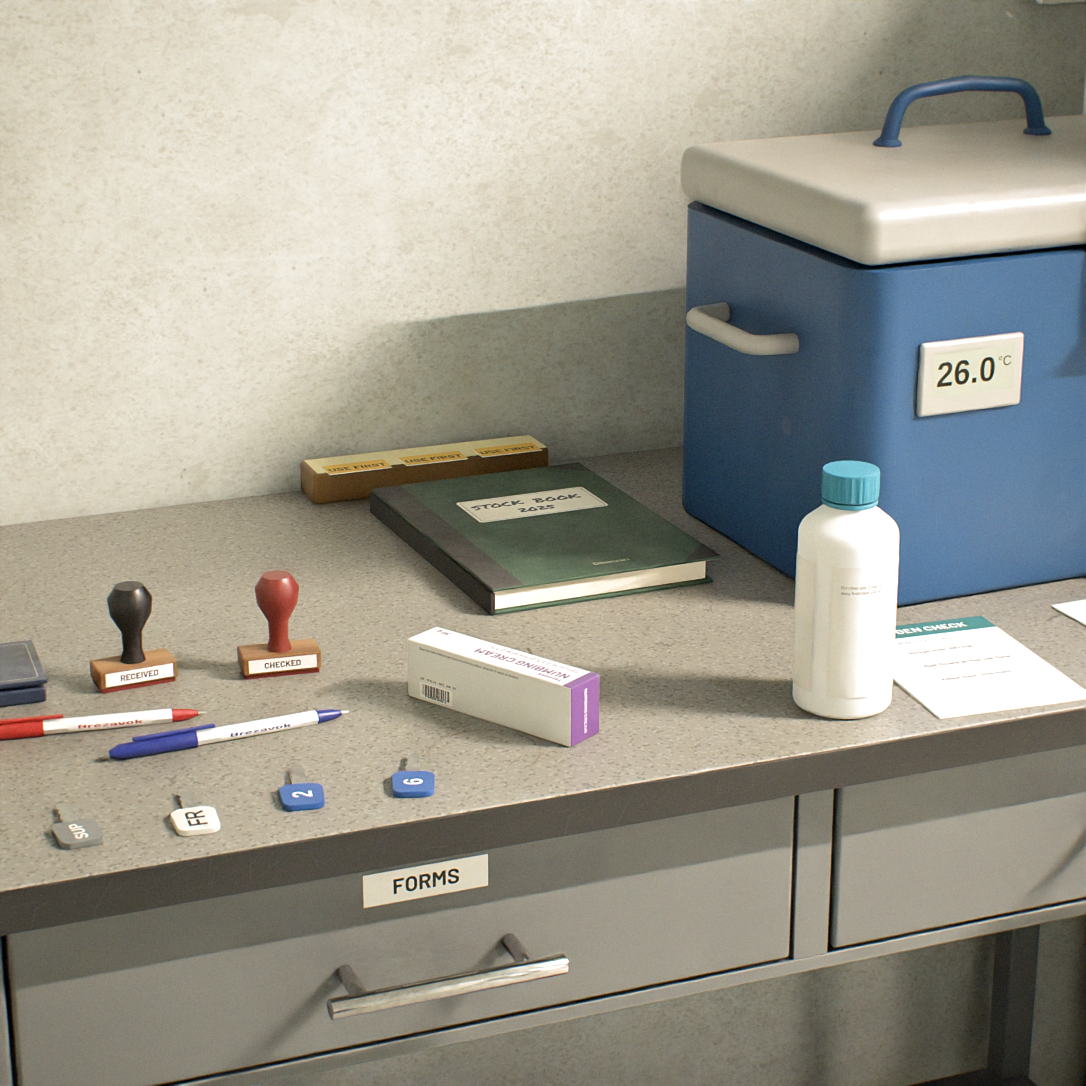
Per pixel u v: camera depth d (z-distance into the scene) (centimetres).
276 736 143.8
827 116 198.8
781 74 196.1
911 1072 233.0
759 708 147.9
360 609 164.2
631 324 197.7
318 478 185.2
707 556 168.8
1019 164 168.3
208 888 129.3
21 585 168.8
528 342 194.8
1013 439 163.9
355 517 183.0
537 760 140.5
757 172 167.2
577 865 141.5
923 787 149.3
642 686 151.2
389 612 163.7
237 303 184.7
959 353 159.4
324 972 137.2
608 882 142.6
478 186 189.2
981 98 203.7
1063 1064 240.1
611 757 140.9
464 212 189.4
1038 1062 238.8
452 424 194.4
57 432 182.4
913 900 151.6
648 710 147.6
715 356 175.5
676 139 194.3
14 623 161.7
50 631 160.3
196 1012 134.9
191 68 178.0
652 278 197.2
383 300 189.0
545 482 185.0
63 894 126.3
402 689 150.7
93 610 164.0
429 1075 212.3
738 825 144.9
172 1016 134.4
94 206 178.3
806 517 145.3
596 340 197.0
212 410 186.5
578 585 165.5
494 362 194.2
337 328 188.3
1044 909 156.2
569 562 167.6
